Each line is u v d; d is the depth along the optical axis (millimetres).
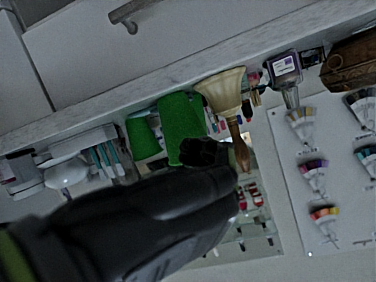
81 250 62
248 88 303
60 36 253
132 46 242
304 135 626
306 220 713
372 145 621
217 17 220
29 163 380
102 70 255
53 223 66
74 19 245
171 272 100
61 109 278
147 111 337
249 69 308
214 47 207
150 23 232
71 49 255
